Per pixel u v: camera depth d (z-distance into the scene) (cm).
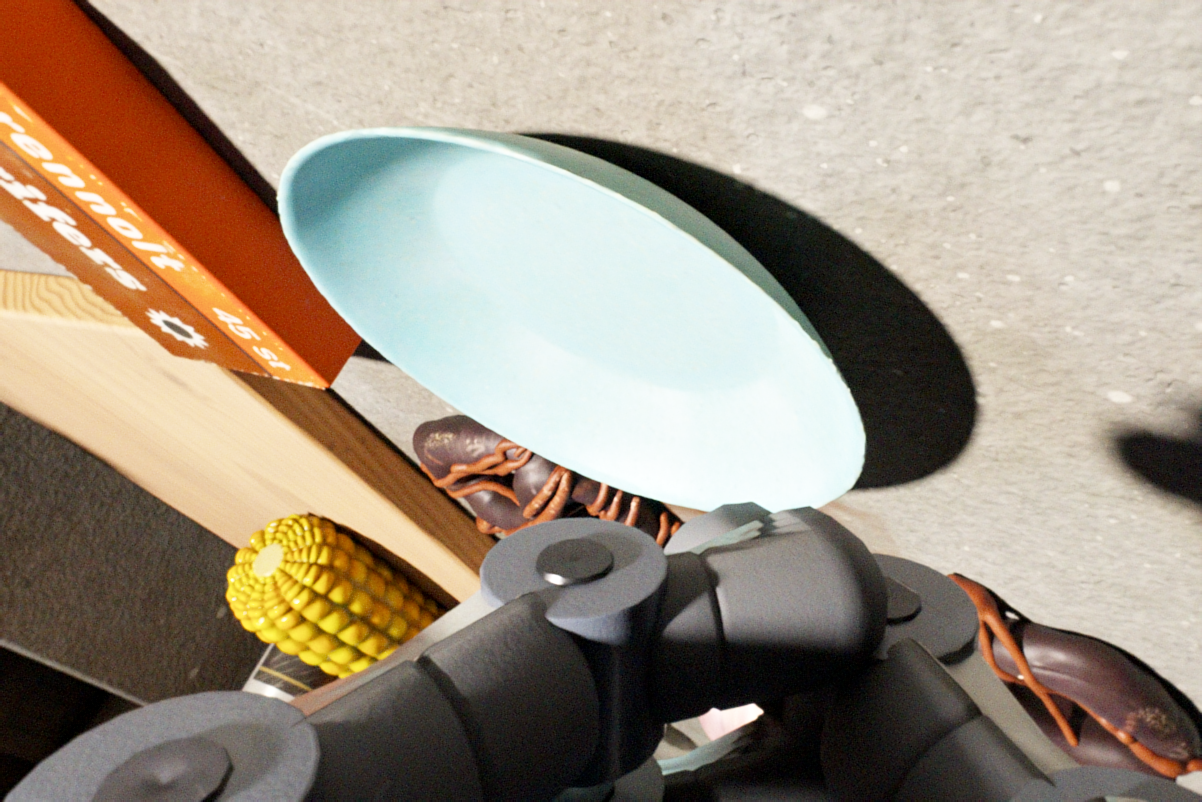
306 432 34.2
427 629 8.6
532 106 17.6
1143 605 23.9
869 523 26.3
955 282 17.0
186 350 29.0
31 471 58.2
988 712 9.2
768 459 22.2
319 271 21.7
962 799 8.3
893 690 9.3
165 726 7.1
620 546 9.3
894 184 15.7
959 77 13.5
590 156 16.5
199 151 23.2
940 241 16.3
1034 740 9.0
